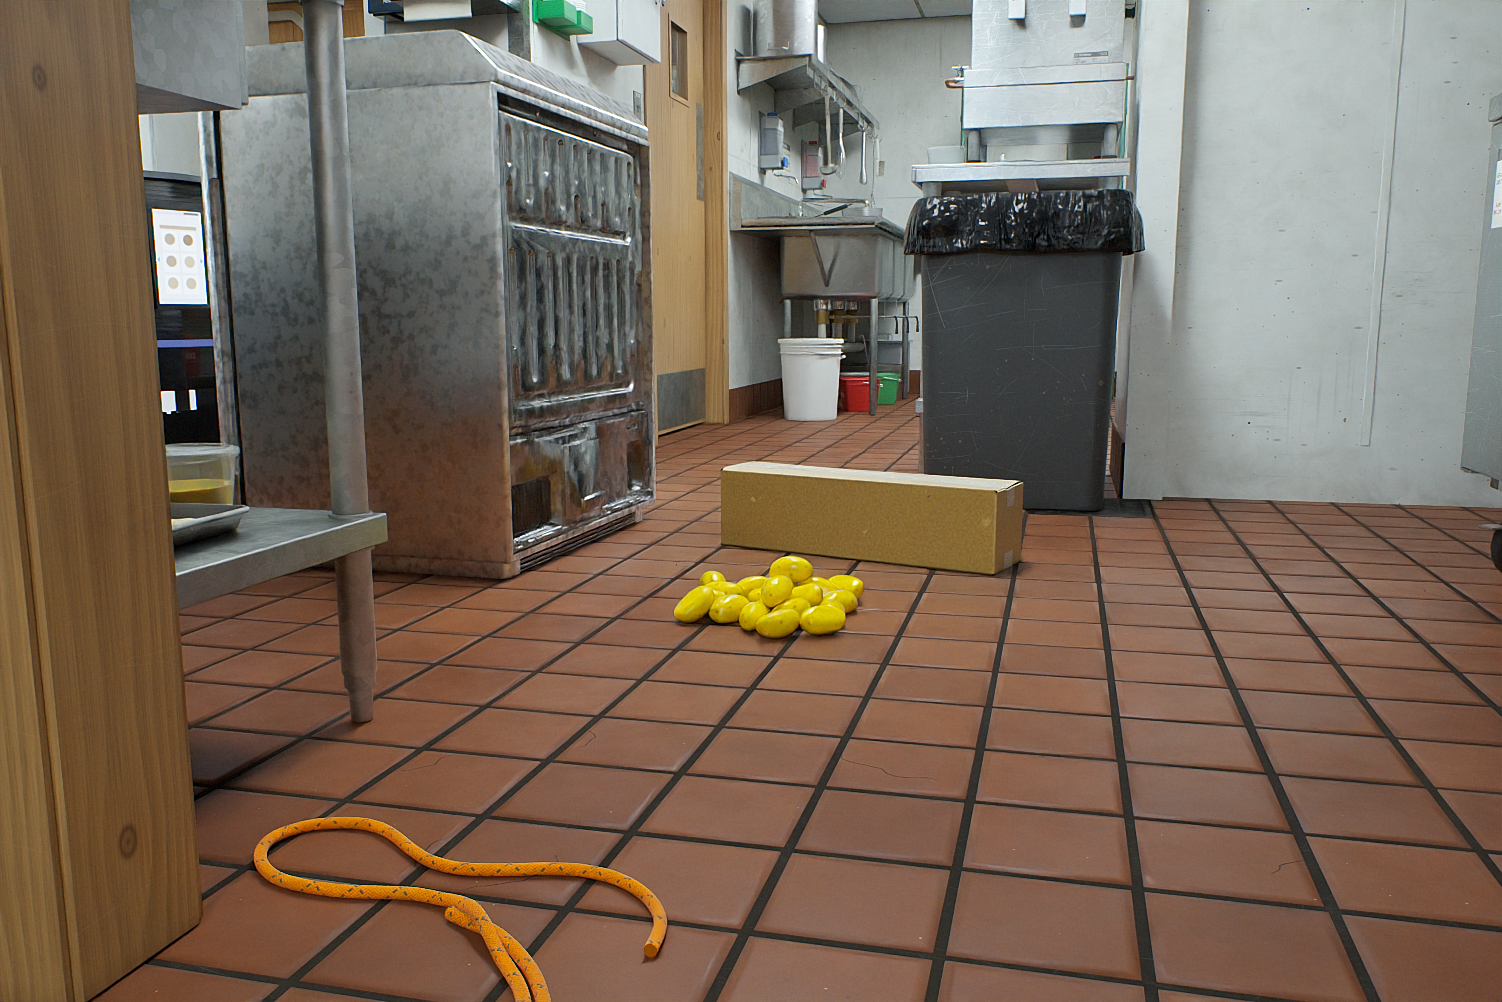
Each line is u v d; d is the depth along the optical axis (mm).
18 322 769
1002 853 1081
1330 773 1269
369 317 2179
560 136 2316
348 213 1343
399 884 1028
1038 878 1036
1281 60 2980
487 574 2228
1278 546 2520
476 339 2125
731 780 1254
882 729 1407
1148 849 1090
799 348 5505
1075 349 2899
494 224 2081
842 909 980
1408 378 3019
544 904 993
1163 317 3086
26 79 767
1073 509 2971
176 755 923
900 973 885
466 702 1510
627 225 2655
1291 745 1352
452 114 2071
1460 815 1162
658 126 4640
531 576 2243
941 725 1420
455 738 1381
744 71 5430
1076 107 3097
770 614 1788
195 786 1241
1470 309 2961
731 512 2516
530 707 1490
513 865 1037
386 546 2244
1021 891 1010
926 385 3019
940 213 2896
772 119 6106
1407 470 3053
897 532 2323
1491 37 2860
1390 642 1777
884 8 6904
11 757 808
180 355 2751
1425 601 2030
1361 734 1390
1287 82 2984
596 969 891
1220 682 1585
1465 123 2901
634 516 2828
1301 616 1933
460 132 2072
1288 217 3031
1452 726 1413
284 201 2191
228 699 1523
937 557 2286
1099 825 1140
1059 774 1268
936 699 1517
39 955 830
